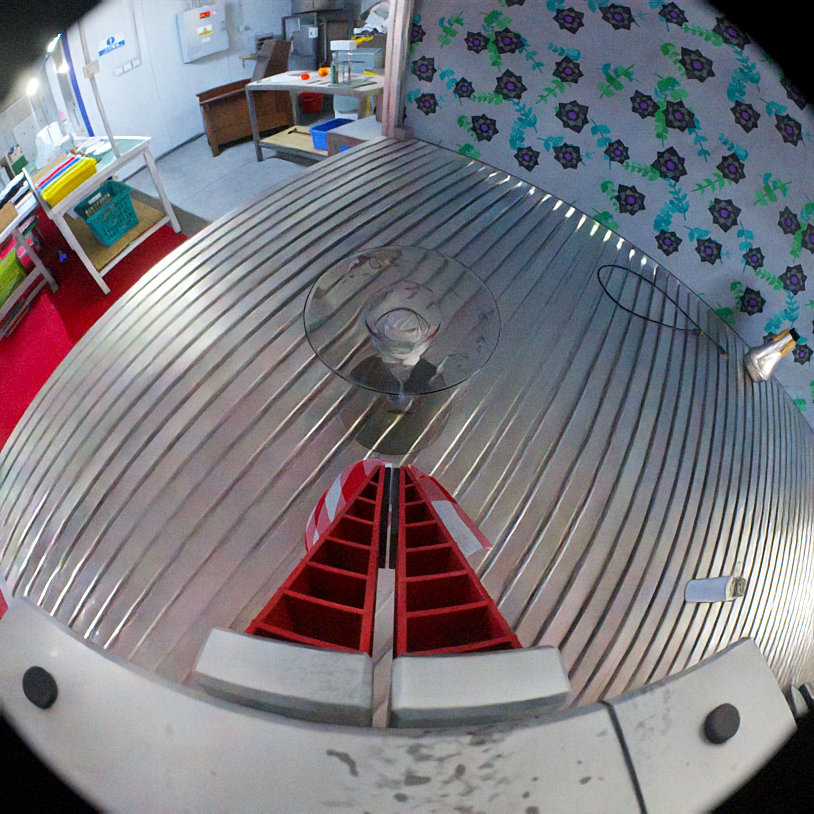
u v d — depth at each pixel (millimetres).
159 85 1743
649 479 381
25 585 228
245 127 2307
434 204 581
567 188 614
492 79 489
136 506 316
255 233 517
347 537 88
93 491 313
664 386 457
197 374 395
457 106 591
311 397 404
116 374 385
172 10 1022
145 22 934
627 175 497
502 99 521
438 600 71
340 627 60
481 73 488
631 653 282
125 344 407
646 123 379
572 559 335
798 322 382
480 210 586
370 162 659
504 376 441
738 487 388
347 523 86
